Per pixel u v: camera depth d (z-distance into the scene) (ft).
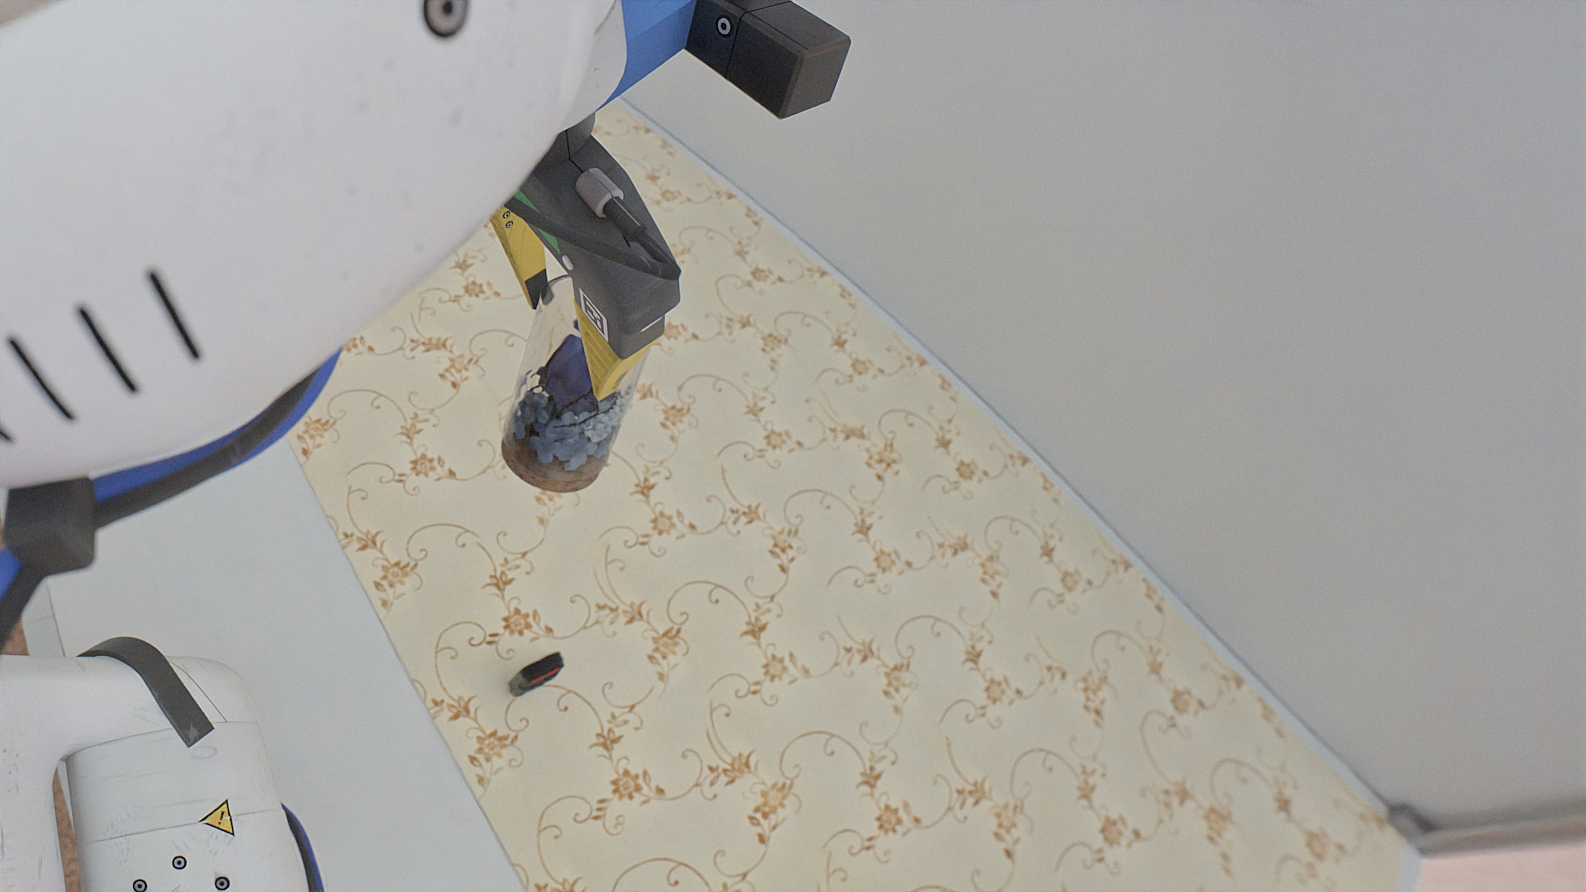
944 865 0.833
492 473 2.094
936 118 1.949
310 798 1.414
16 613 0.320
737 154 2.915
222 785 0.795
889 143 2.159
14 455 0.295
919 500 1.650
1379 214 0.595
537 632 1.672
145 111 0.254
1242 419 0.914
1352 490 0.598
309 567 1.939
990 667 1.168
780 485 1.845
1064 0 1.418
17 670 0.823
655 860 1.116
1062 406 1.525
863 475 1.783
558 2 0.336
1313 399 0.726
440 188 0.332
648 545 1.805
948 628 1.310
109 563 1.998
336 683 1.654
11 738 0.747
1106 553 1.238
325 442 2.266
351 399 2.388
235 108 0.266
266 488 2.165
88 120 0.249
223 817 0.753
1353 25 0.628
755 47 0.689
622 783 1.295
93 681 0.856
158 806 0.758
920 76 1.983
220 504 2.135
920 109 2.007
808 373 2.137
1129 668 0.954
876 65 2.153
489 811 1.314
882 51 2.116
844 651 1.383
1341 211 0.683
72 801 0.826
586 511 1.934
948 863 0.832
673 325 2.423
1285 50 0.797
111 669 0.888
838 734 1.212
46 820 0.698
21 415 0.277
